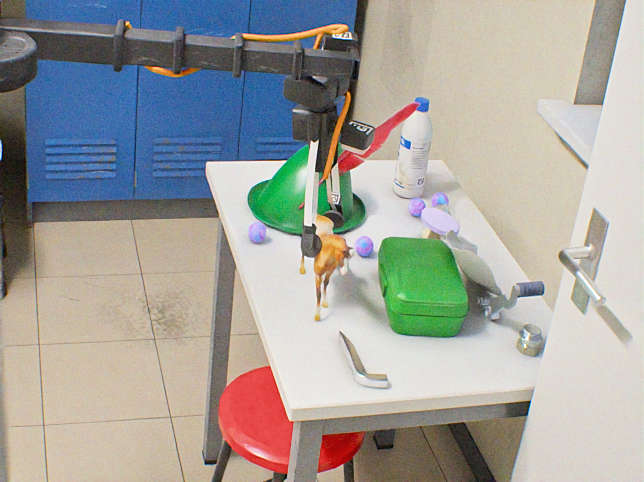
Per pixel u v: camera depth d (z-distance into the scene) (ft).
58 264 10.684
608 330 4.972
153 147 11.077
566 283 5.330
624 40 4.730
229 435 6.573
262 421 6.645
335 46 5.380
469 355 5.878
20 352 9.393
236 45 5.148
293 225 6.803
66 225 11.346
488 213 8.442
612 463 4.969
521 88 7.815
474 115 8.645
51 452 8.362
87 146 10.868
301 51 5.197
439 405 5.571
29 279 10.388
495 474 8.413
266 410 6.741
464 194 7.545
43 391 8.985
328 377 5.553
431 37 9.484
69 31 5.064
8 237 10.993
